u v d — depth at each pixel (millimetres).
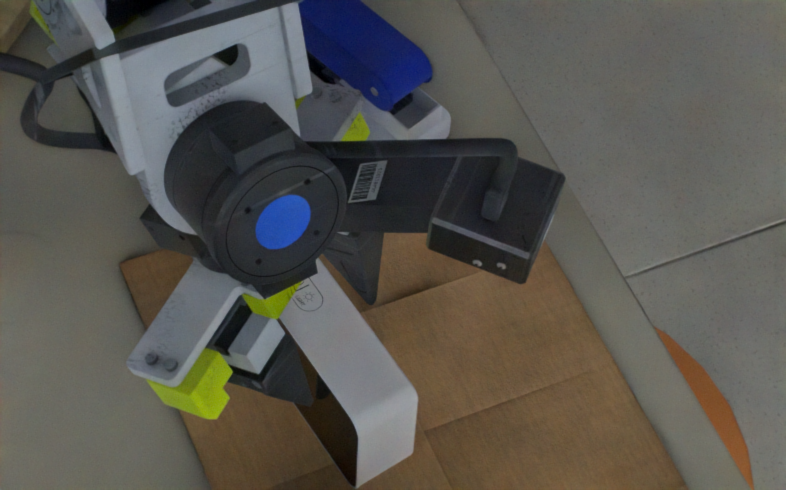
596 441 881
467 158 709
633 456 877
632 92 1985
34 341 907
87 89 681
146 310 915
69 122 988
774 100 1986
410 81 946
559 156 1931
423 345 909
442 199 698
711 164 1932
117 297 924
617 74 1999
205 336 767
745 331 1812
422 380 897
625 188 1909
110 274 932
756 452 1733
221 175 666
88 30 641
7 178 965
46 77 687
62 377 896
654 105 1976
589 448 879
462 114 1001
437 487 864
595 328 919
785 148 1948
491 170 707
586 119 1961
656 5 2061
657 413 897
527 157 986
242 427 878
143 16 722
